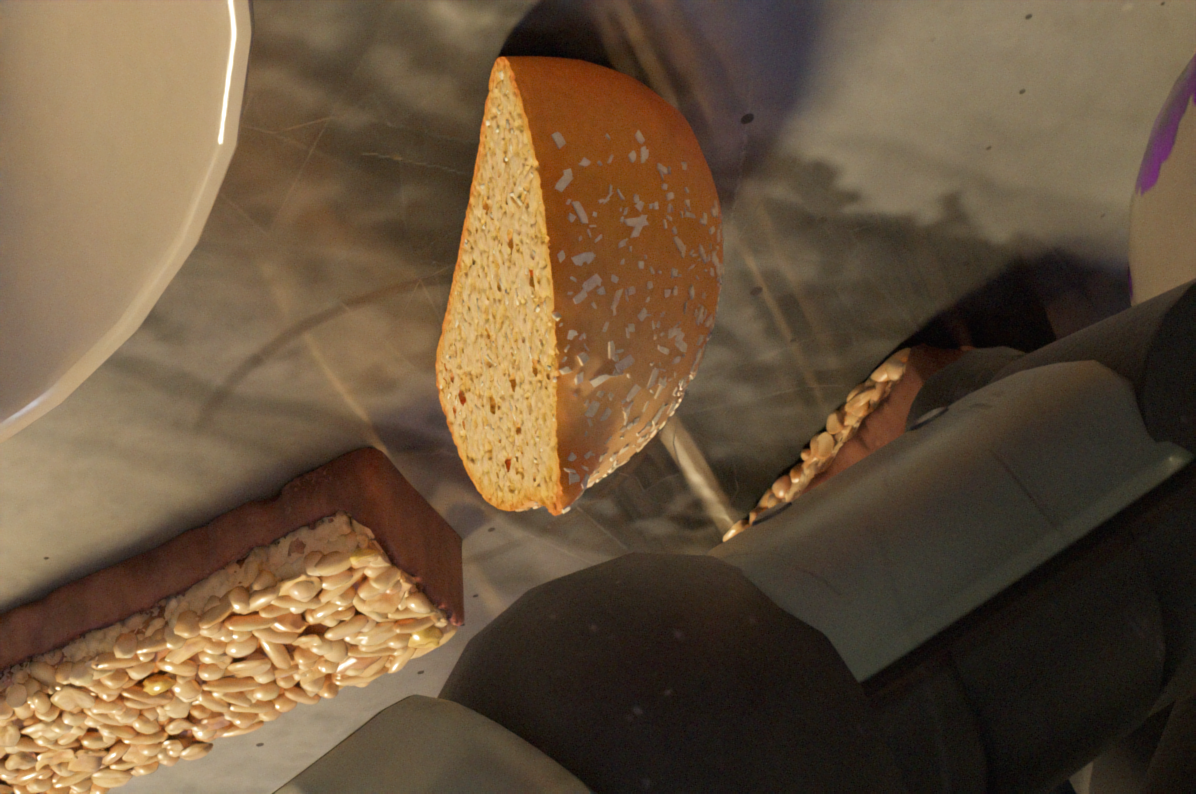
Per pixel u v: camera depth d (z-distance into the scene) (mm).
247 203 197
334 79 184
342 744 79
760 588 77
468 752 73
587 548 263
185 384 219
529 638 77
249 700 253
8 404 139
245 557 238
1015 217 217
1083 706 77
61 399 137
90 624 244
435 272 210
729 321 225
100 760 262
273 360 218
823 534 78
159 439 227
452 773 72
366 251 205
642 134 180
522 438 191
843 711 73
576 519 256
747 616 75
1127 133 208
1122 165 213
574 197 175
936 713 74
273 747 297
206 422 226
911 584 76
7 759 257
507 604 272
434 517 247
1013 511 78
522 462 191
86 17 129
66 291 135
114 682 243
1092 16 192
